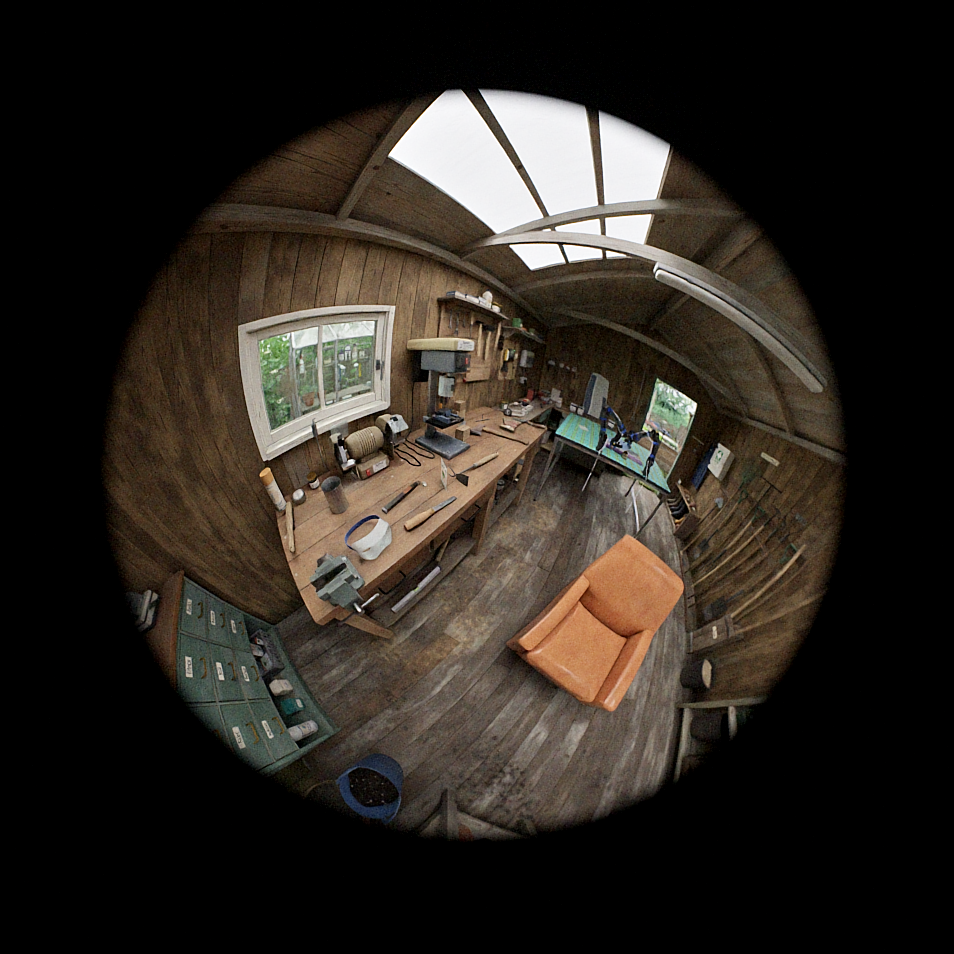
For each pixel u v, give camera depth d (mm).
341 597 295
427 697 450
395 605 823
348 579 328
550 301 1540
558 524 1856
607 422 2670
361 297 507
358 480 793
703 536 993
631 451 1694
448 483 863
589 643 513
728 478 738
